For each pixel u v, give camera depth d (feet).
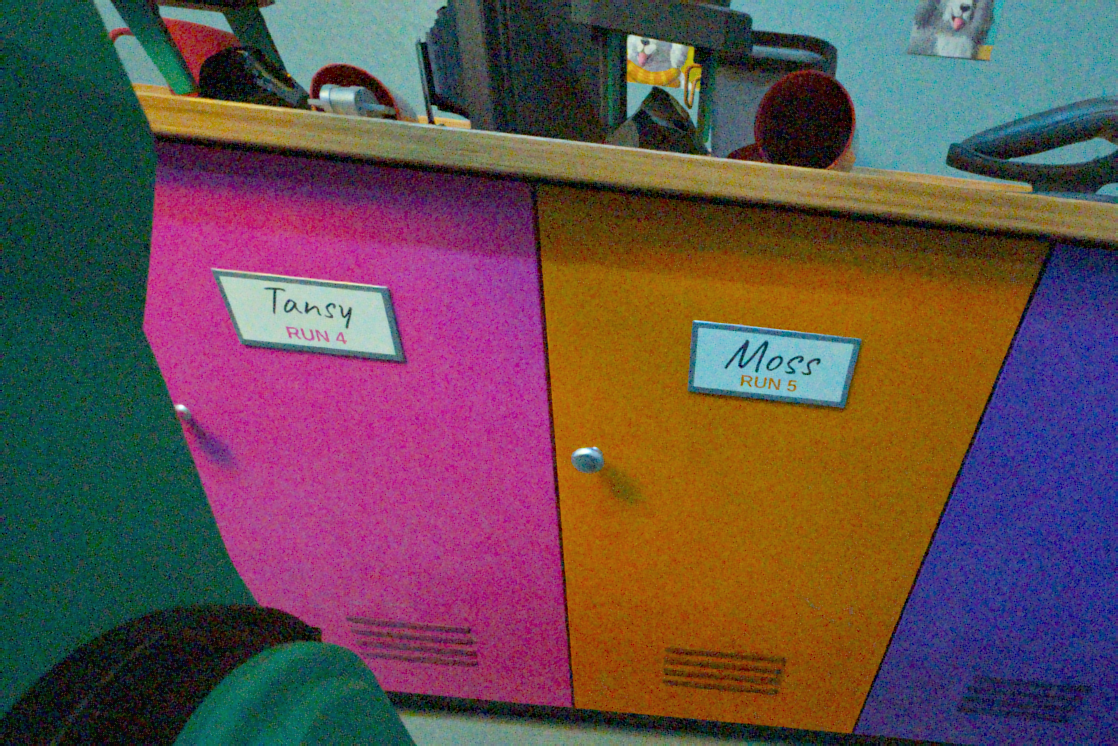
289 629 0.742
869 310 1.722
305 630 0.770
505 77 1.582
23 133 0.397
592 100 1.718
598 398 1.929
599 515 2.219
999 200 1.461
